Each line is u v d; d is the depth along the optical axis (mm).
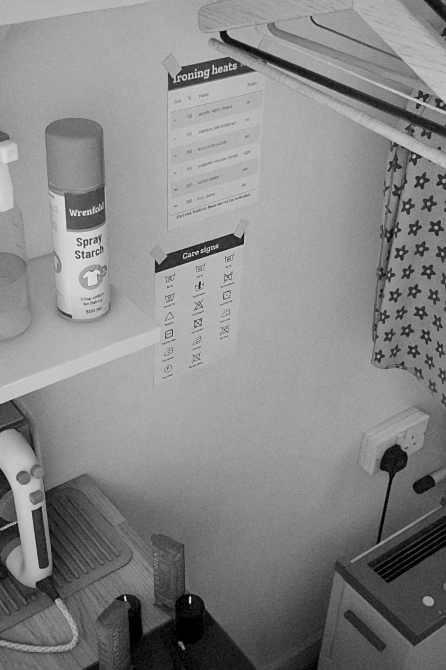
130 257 1131
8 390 849
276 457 1564
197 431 1390
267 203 1235
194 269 1209
